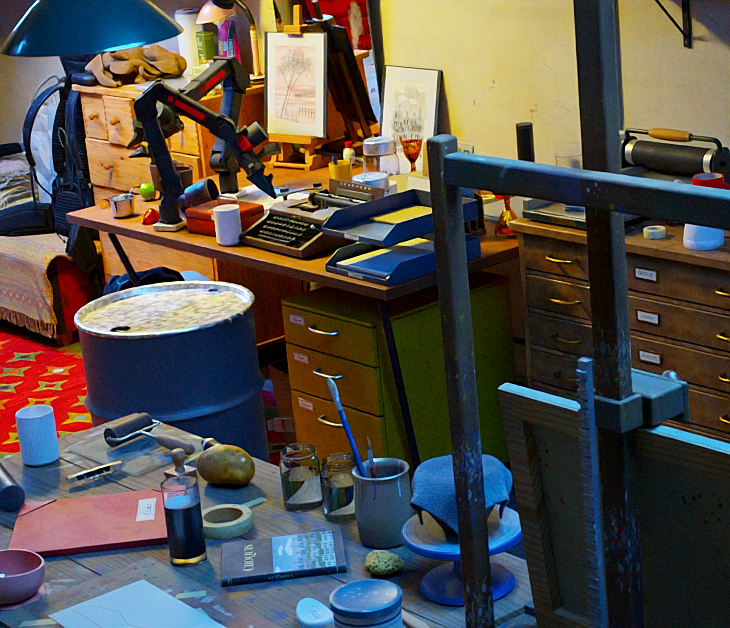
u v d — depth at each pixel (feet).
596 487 7.375
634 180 6.856
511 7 17.759
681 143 16.504
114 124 21.230
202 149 20.234
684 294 14.356
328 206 17.007
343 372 16.191
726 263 13.858
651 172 16.458
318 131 19.930
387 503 9.940
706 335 14.285
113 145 21.594
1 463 11.910
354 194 16.900
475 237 15.855
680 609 7.707
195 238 17.482
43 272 22.235
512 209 16.365
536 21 17.542
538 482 8.109
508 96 18.110
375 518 9.964
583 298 15.258
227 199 17.916
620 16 16.687
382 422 15.972
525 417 7.942
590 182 6.990
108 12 9.151
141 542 10.369
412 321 16.007
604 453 7.464
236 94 18.814
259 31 21.075
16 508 11.084
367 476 10.181
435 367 16.284
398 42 19.206
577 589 8.212
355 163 19.892
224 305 15.411
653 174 16.375
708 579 7.498
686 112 16.364
